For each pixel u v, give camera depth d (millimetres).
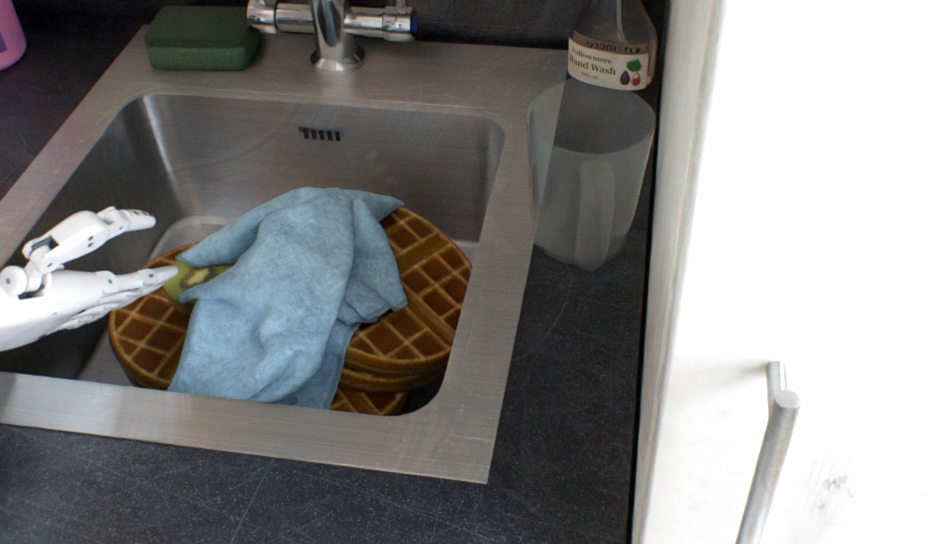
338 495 595
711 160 344
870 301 375
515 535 571
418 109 886
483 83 913
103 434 631
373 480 602
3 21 936
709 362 411
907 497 448
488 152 896
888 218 348
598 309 701
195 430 631
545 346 677
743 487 464
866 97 318
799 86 319
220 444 623
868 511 460
